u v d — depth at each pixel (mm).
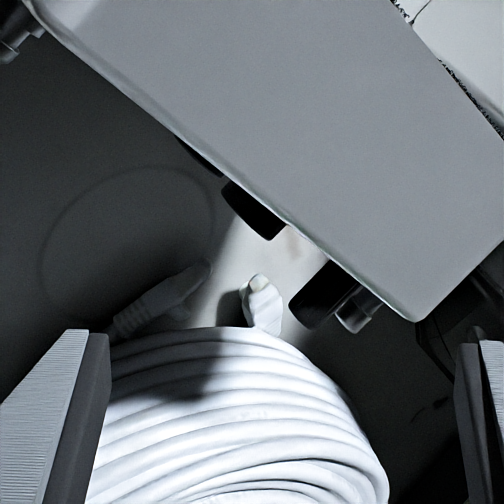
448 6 335
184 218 346
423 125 221
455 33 330
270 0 185
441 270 252
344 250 232
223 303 377
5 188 307
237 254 367
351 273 239
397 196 230
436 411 484
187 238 351
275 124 202
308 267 388
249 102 196
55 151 308
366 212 228
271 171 208
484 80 319
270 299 368
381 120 214
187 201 342
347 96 206
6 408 106
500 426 104
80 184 319
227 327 364
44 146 305
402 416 473
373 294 262
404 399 466
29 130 300
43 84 293
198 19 180
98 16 171
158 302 346
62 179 315
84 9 170
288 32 191
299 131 206
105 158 318
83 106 304
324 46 197
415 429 484
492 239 254
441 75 215
